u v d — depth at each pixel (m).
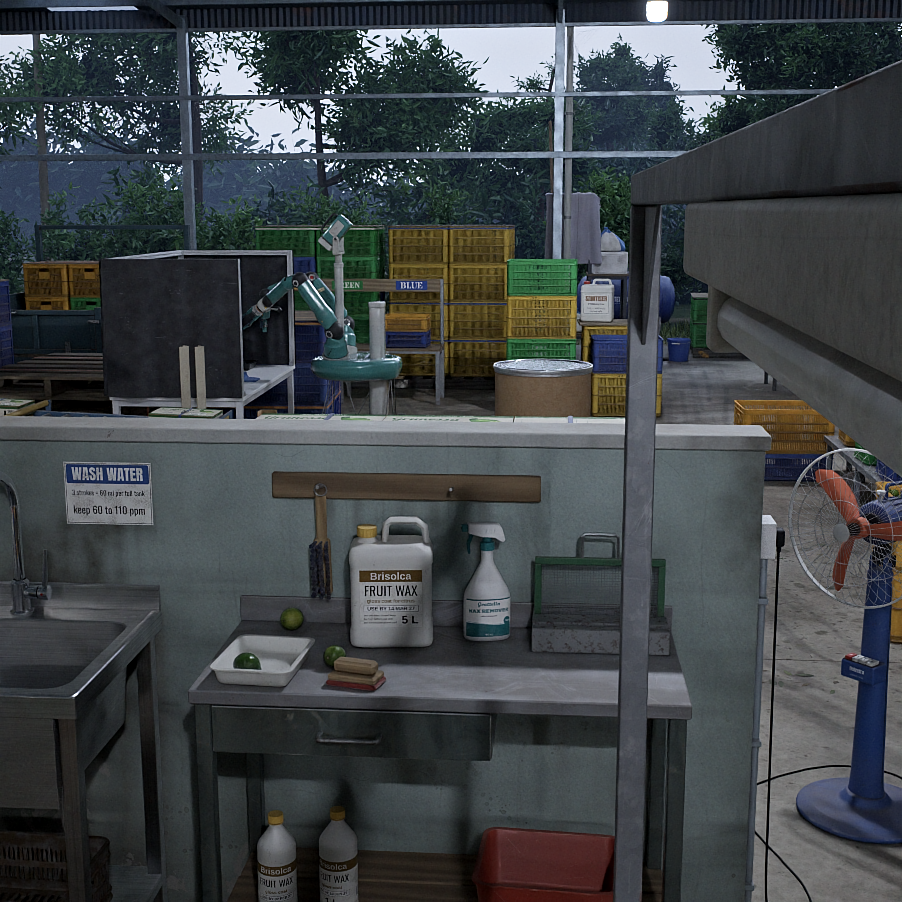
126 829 3.083
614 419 3.870
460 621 2.890
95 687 2.538
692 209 0.575
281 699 2.497
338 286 7.104
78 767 2.483
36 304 11.587
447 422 2.933
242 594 2.940
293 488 2.861
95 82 26.487
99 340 9.498
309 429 2.844
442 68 24.037
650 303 1.252
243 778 3.030
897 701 4.594
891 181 0.283
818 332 0.298
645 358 1.263
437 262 12.406
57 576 2.972
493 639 2.788
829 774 4.004
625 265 14.332
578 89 37.451
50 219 20.973
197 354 5.924
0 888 2.941
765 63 21.857
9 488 2.852
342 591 2.917
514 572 2.873
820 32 20.938
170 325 6.475
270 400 8.821
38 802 2.483
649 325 1.257
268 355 7.919
